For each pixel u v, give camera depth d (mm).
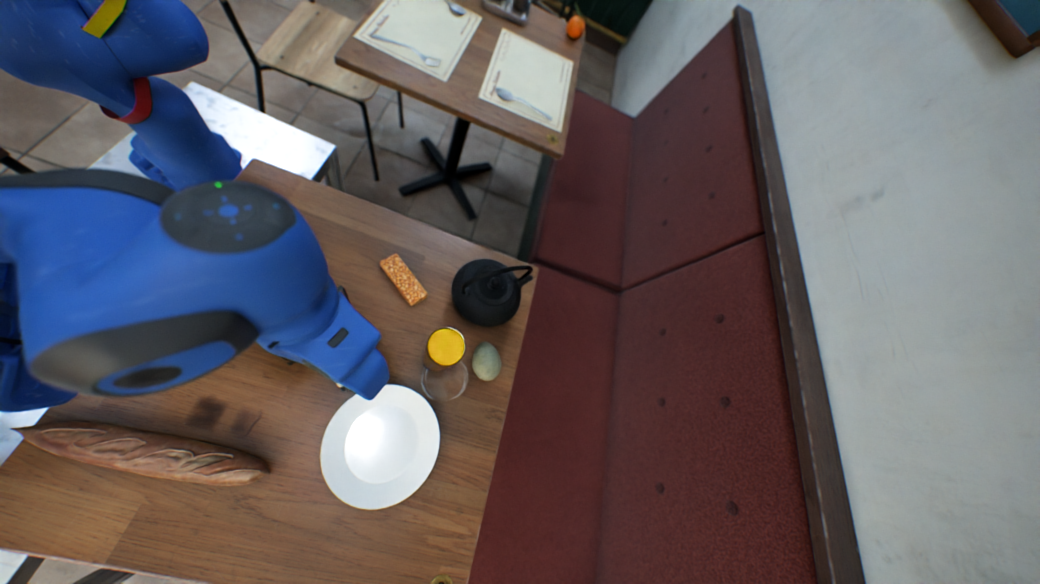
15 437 551
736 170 973
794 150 897
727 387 761
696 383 835
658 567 751
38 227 217
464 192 1713
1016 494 425
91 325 195
